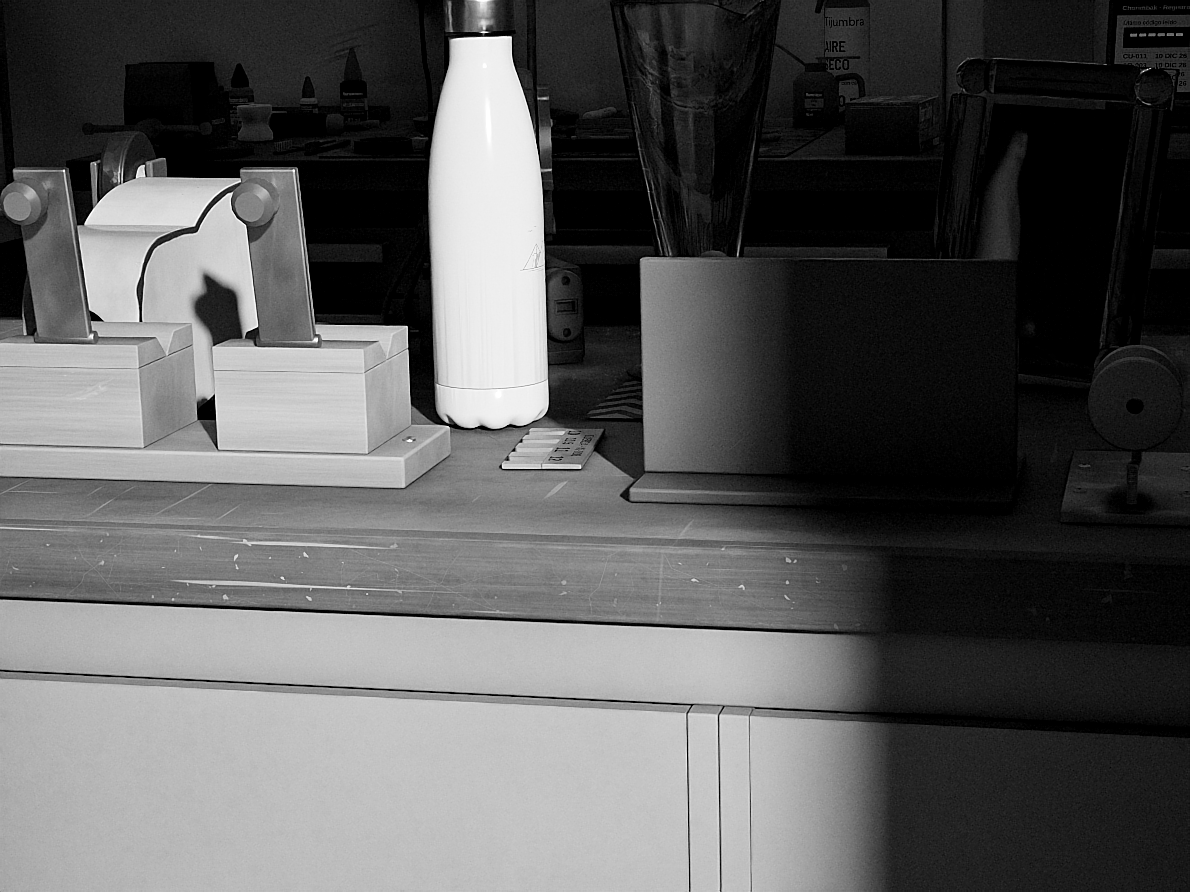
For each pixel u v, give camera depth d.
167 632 1.290
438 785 1.260
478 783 1.255
